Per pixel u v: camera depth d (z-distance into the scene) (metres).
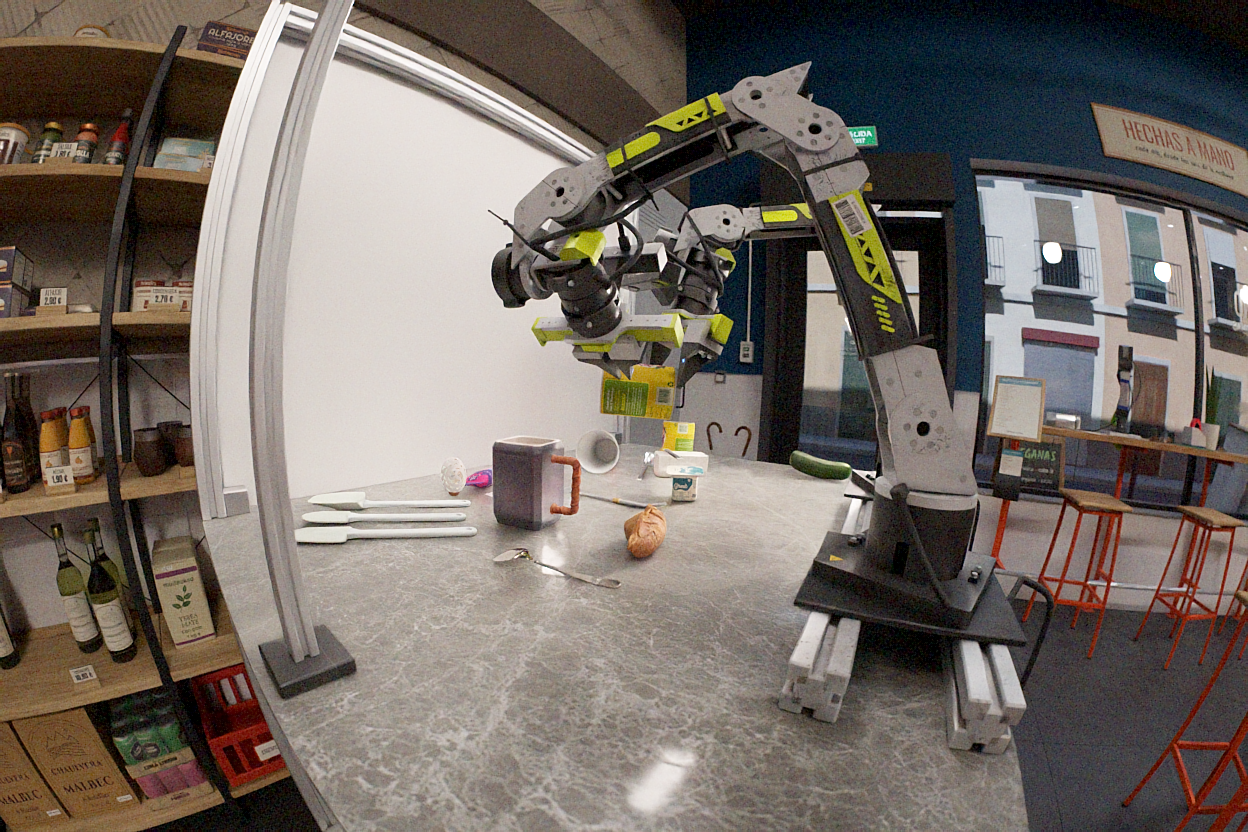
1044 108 1.419
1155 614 1.229
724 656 0.306
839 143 0.293
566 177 0.387
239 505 0.484
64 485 0.353
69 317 0.335
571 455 1.119
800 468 0.961
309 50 0.171
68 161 0.247
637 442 1.639
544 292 0.454
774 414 2.682
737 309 2.760
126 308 0.573
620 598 0.397
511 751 0.202
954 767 0.163
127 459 0.613
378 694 0.228
